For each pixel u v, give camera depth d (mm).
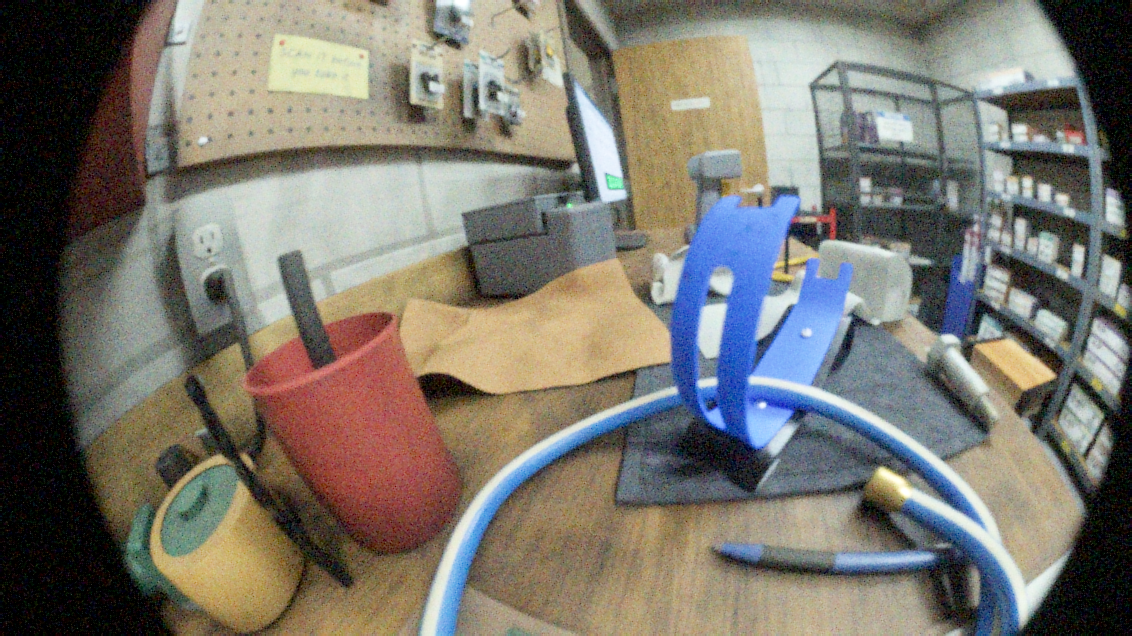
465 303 506
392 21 291
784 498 113
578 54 2584
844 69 1176
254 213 197
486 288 500
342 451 85
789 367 163
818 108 1741
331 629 52
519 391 239
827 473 113
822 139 1824
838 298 174
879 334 212
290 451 77
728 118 1623
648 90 1698
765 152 1628
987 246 867
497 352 263
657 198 1942
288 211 239
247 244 193
